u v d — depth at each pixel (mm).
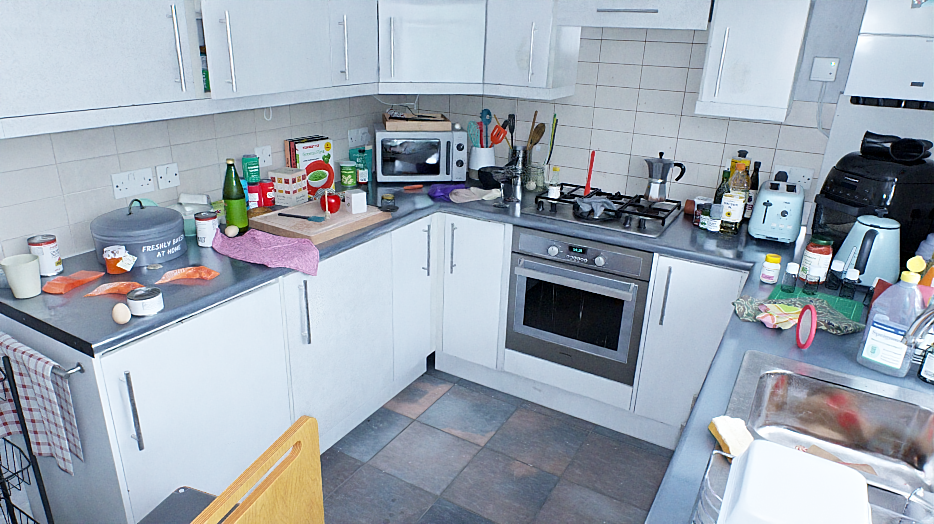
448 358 3093
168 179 2245
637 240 2342
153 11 1749
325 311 2249
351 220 2353
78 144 1957
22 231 1869
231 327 1877
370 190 2910
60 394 1621
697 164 2734
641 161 2856
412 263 2695
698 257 2236
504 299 2770
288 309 2077
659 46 2667
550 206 2714
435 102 3323
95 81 1653
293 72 2224
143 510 1738
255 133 2558
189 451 1837
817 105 2430
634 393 2562
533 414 2815
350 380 2477
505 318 2781
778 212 2291
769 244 2341
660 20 2340
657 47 2673
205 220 2085
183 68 1825
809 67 2419
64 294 1735
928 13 1939
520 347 2781
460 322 2919
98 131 2002
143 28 1735
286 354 2117
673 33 2624
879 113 2240
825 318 1712
